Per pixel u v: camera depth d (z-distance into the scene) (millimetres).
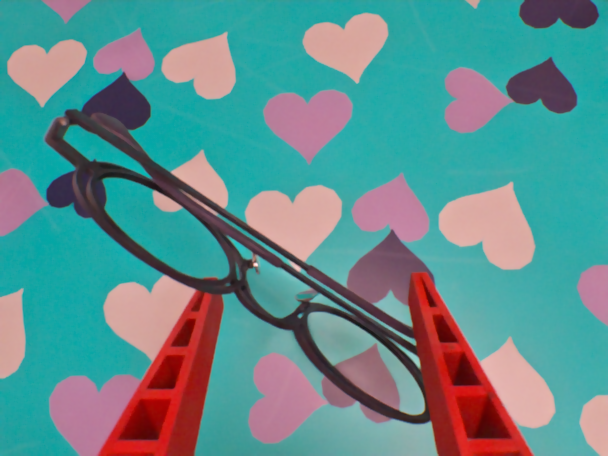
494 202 327
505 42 362
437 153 341
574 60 352
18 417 314
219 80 375
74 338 326
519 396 291
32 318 333
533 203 324
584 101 342
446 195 332
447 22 372
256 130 359
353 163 345
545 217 321
